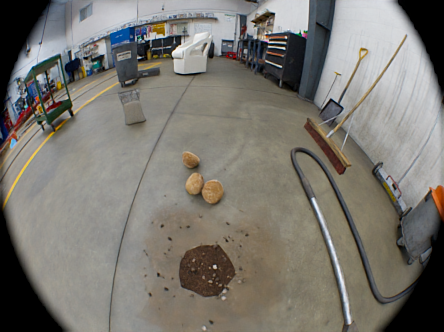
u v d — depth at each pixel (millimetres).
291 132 1092
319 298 285
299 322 234
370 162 929
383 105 736
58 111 887
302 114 1451
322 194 645
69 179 528
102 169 635
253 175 717
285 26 2403
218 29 6168
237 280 368
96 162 665
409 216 292
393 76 518
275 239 479
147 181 626
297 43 1676
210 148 846
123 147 789
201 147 846
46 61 453
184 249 431
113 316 187
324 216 547
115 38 4916
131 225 457
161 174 668
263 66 4178
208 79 2175
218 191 560
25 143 653
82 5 2583
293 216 553
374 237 411
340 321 182
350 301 229
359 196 629
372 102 877
